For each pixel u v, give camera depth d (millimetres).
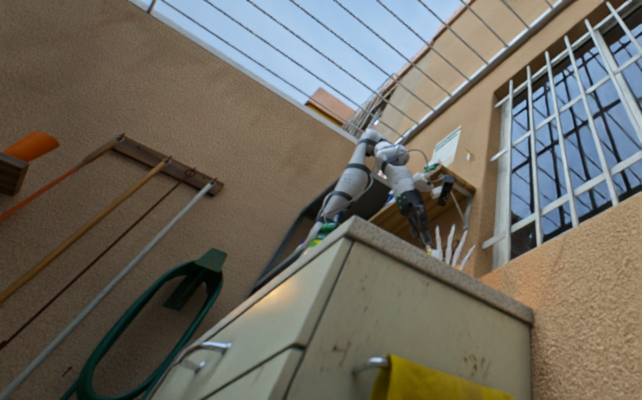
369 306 512
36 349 1039
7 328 1023
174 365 849
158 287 1277
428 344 549
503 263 1043
